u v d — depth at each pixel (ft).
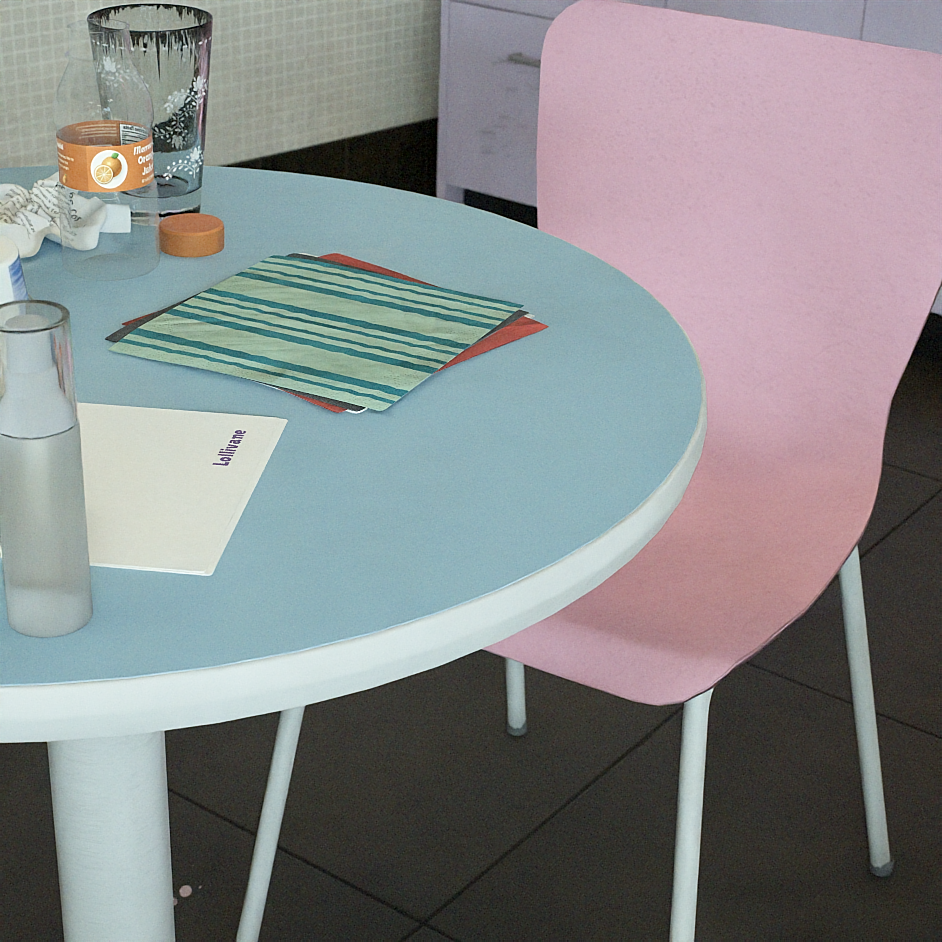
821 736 6.700
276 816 5.287
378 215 4.127
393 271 3.786
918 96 5.000
